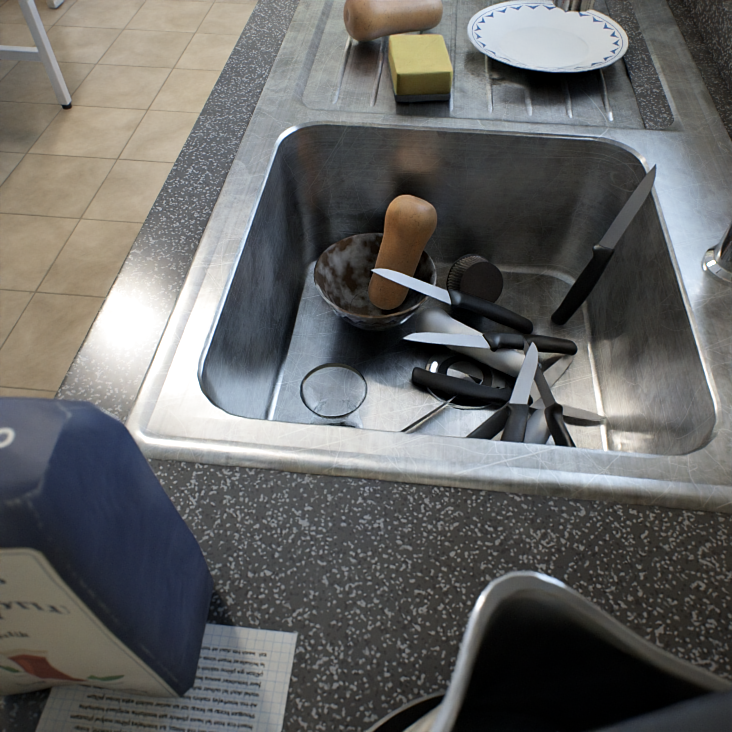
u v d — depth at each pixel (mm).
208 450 424
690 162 640
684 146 658
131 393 458
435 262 810
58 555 195
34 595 212
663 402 534
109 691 334
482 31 801
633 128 680
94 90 2504
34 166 2178
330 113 696
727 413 446
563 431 599
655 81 749
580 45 800
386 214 696
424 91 711
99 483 214
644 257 612
